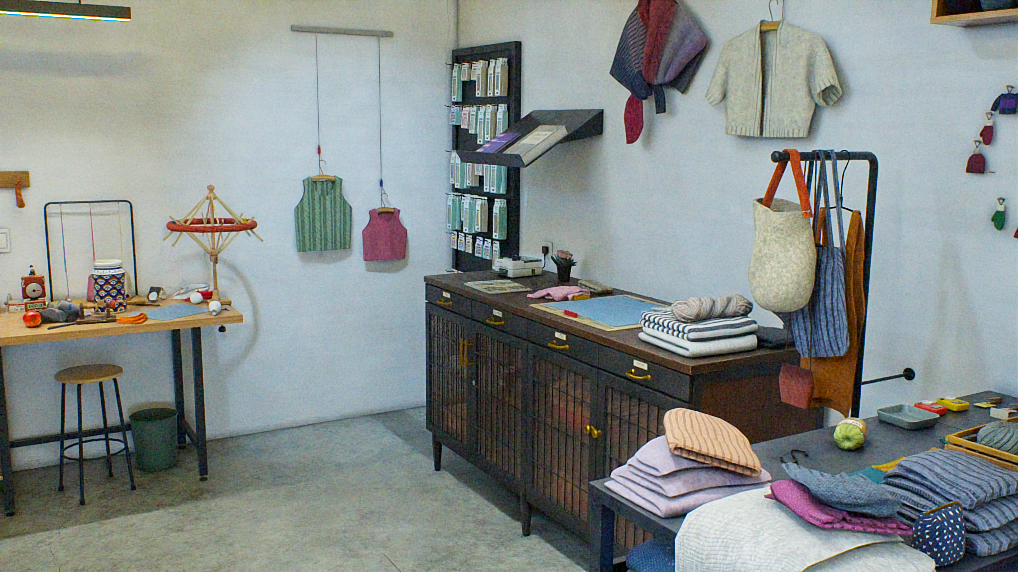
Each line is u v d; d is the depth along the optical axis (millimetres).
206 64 4904
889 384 3132
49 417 4772
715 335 3059
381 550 3890
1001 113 2696
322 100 5257
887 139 3063
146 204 4857
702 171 3845
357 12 5283
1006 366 2768
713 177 3791
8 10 3974
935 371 2977
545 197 4908
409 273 5705
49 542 3933
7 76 4444
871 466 2164
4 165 4495
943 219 2910
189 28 4833
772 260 2620
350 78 5321
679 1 3885
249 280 5199
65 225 4673
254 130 5086
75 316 4307
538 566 3763
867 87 3114
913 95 2967
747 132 3498
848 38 3165
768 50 3430
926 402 2584
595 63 4430
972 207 2822
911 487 1846
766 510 1677
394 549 3900
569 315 3667
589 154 4531
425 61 5544
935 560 1656
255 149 5105
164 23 4767
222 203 4631
